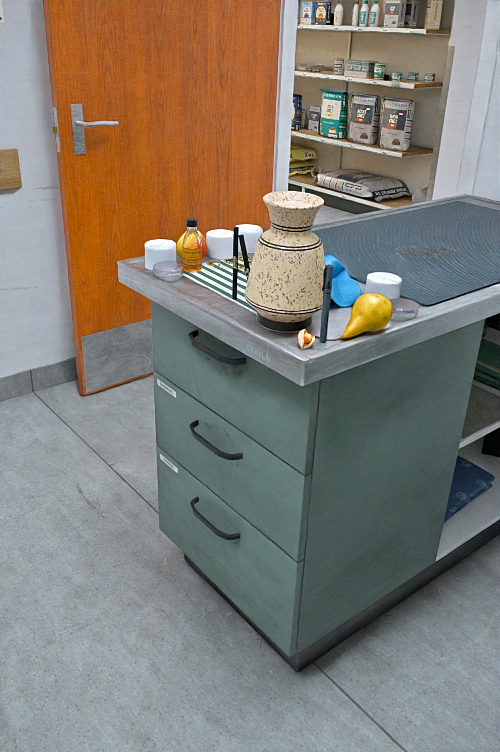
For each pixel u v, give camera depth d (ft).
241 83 8.604
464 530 6.066
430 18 15.407
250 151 9.093
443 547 5.860
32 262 8.299
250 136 9.001
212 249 5.061
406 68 16.909
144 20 7.497
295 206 3.835
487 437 7.060
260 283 3.783
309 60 19.318
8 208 7.870
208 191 8.902
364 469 4.526
